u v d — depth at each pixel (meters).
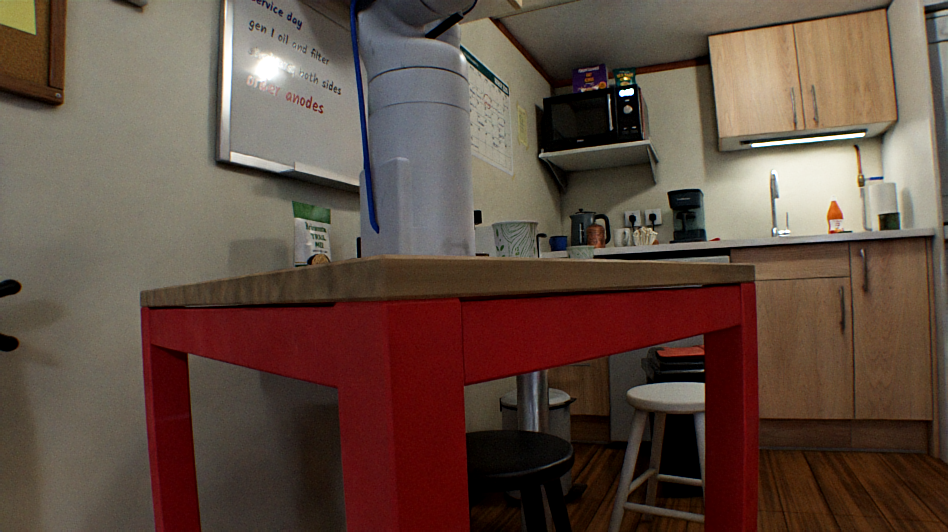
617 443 2.523
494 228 0.914
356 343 0.201
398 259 0.193
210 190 0.966
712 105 2.785
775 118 2.388
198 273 0.937
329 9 1.296
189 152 0.924
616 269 0.292
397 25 0.487
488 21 2.272
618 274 0.293
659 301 0.329
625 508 1.388
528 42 2.615
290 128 1.150
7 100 0.655
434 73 0.442
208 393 0.941
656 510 1.334
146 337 0.485
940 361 1.880
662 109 2.897
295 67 1.165
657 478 1.587
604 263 0.284
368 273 0.194
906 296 1.954
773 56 2.386
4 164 0.650
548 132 2.739
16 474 0.646
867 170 2.467
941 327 1.863
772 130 2.395
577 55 2.781
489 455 0.967
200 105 0.946
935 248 1.886
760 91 2.414
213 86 0.973
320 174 1.166
